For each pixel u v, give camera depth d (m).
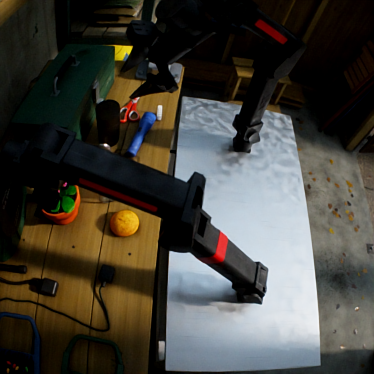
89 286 0.725
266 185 0.956
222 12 0.418
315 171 2.232
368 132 2.199
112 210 0.817
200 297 0.774
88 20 1.118
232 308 0.781
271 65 0.630
